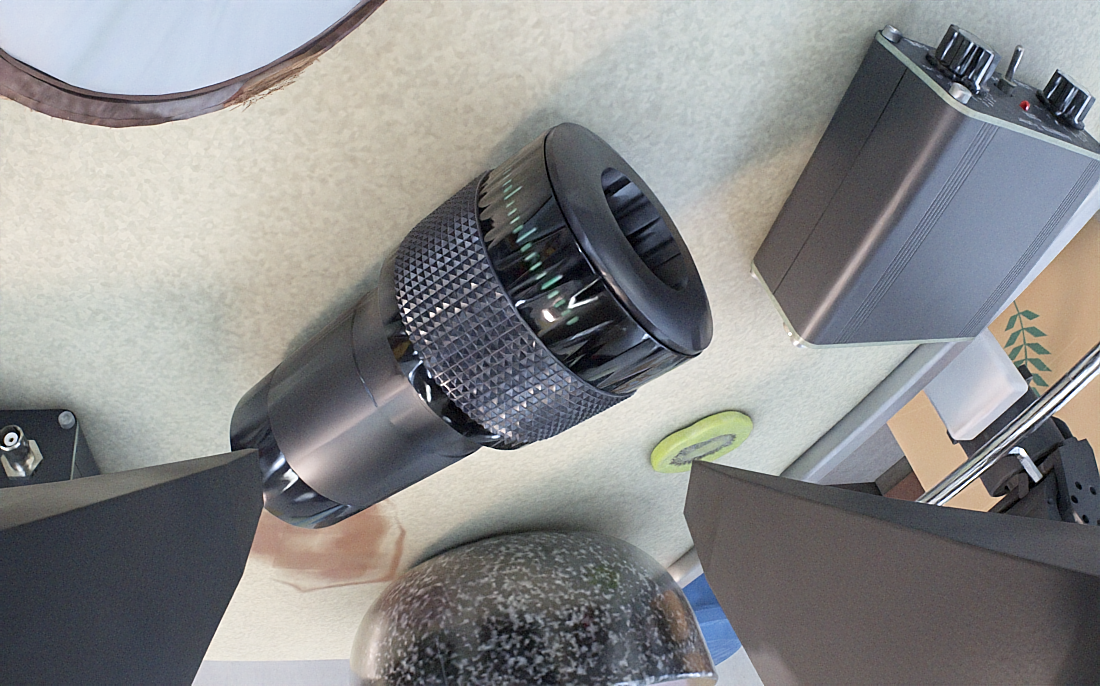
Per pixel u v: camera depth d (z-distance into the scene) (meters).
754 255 0.242
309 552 0.321
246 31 0.093
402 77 0.158
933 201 0.178
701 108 0.188
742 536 0.093
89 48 0.069
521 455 0.302
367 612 0.335
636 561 0.336
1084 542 0.051
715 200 0.217
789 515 0.083
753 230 0.232
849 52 0.184
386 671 0.293
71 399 0.203
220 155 0.158
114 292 0.178
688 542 0.445
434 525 0.331
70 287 0.171
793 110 0.197
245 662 1.466
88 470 0.210
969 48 0.159
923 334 0.233
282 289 0.197
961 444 0.414
